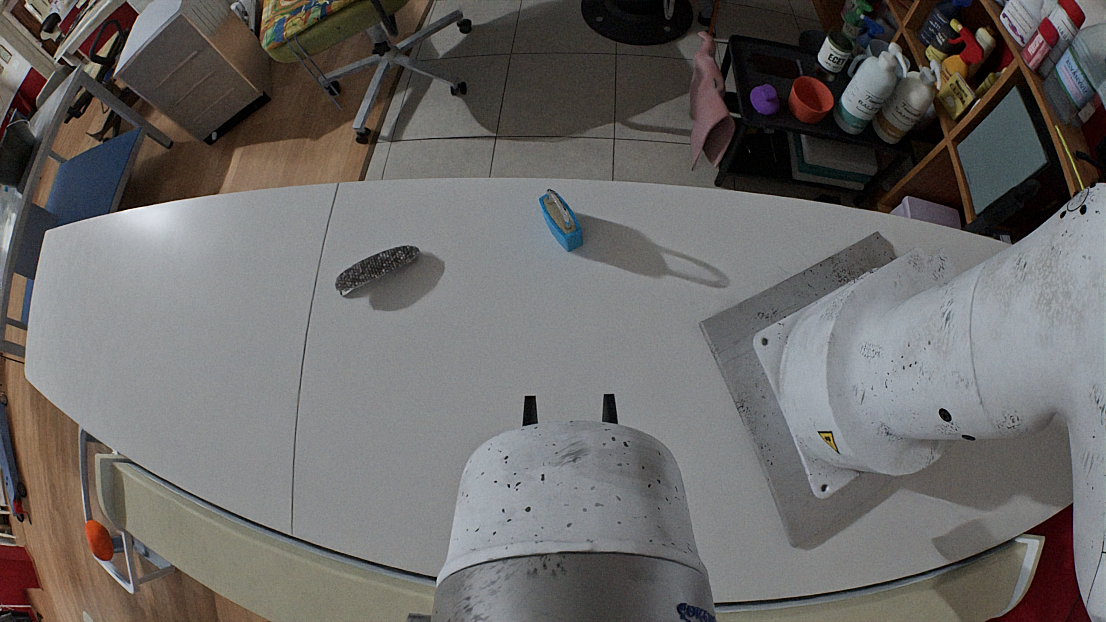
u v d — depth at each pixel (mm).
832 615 238
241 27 1270
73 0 1010
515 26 1360
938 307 151
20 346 747
